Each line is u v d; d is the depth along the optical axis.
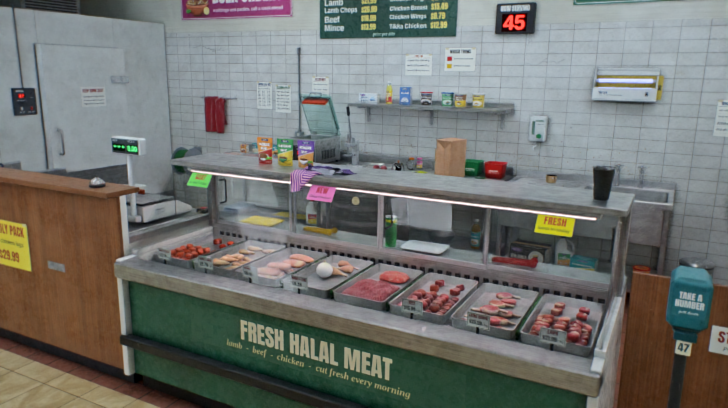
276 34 6.458
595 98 4.953
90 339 3.559
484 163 5.333
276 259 3.421
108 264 3.348
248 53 6.684
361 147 6.219
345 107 6.220
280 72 6.527
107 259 3.344
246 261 3.320
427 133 5.836
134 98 6.942
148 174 7.256
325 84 6.280
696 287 1.577
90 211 3.335
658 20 4.728
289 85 6.499
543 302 2.807
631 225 4.494
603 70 4.972
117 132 6.668
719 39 4.559
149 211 3.582
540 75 5.227
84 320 3.552
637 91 4.793
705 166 4.761
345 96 6.196
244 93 6.817
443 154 5.151
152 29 7.058
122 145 3.442
